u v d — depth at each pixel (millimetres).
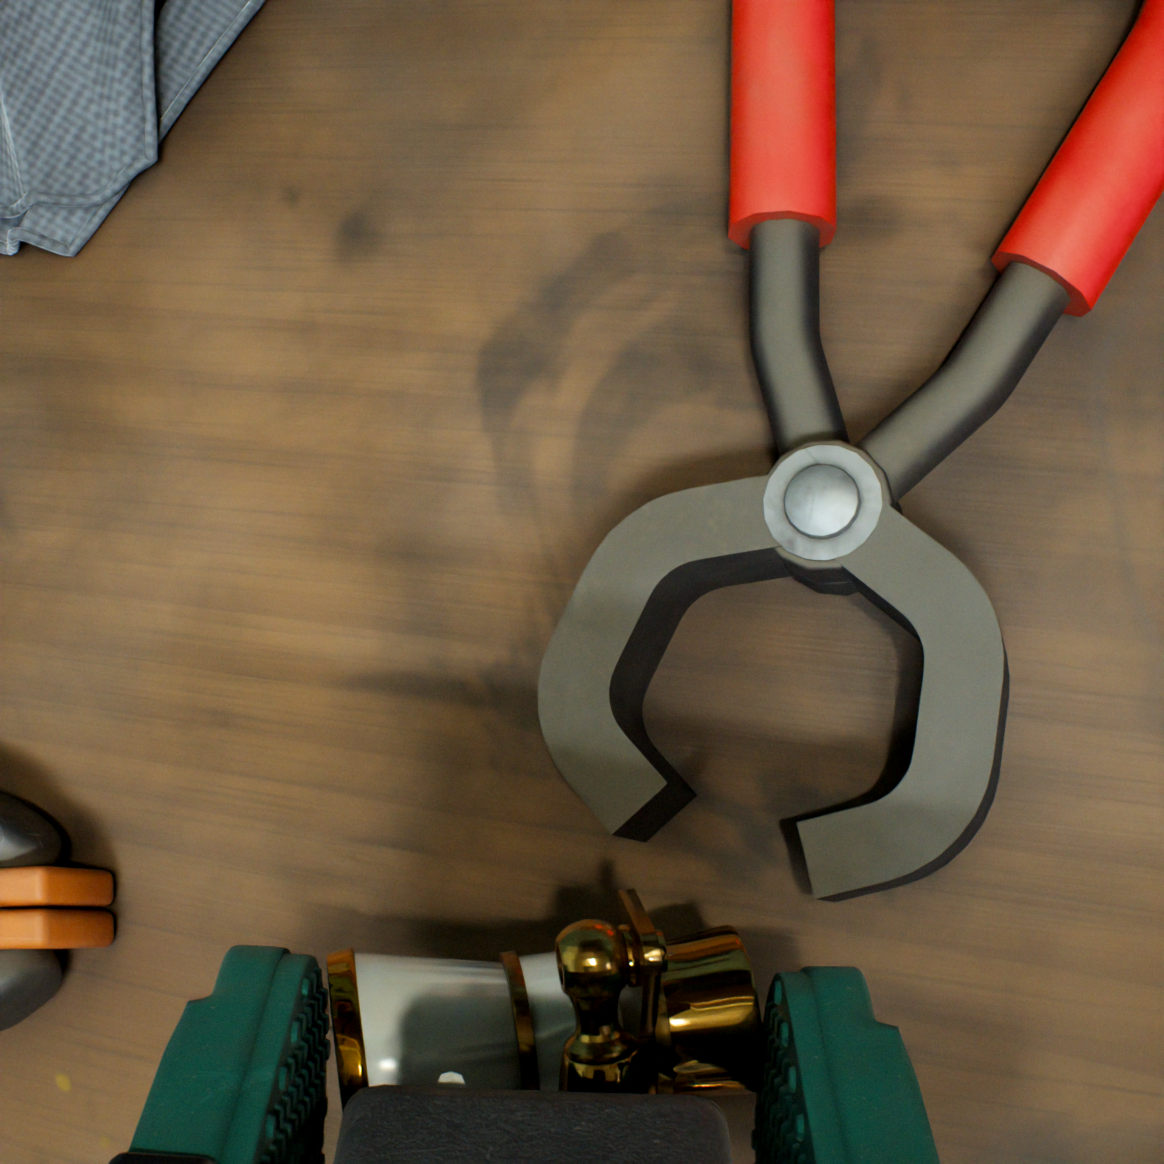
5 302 343
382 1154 125
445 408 306
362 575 304
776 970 267
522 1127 128
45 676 321
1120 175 257
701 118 302
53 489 329
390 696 297
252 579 311
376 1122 128
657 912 275
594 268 302
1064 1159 247
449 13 324
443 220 314
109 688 315
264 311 322
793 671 276
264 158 330
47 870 284
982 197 283
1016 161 282
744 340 291
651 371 295
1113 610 262
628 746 260
